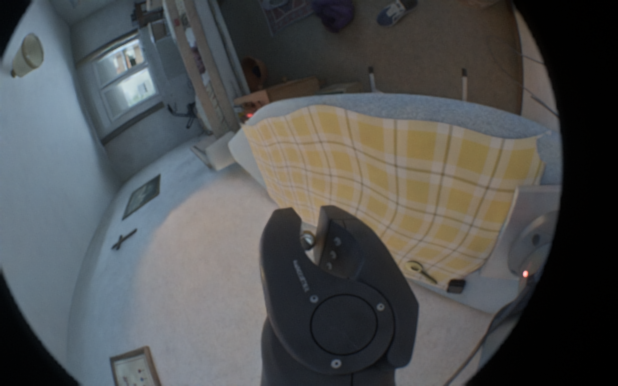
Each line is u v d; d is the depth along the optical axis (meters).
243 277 0.396
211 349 0.209
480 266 0.061
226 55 1.056
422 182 0.130
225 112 1.106
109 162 1.961
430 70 0.459
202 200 0.829
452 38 0.262
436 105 0.089
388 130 0.142
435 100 0.090
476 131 0.061
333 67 0.919
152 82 2.178
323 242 0.117
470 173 0.076
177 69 2.296
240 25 1.275
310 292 0.053
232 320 0.284
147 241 0.639
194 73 0.901
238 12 1.168
